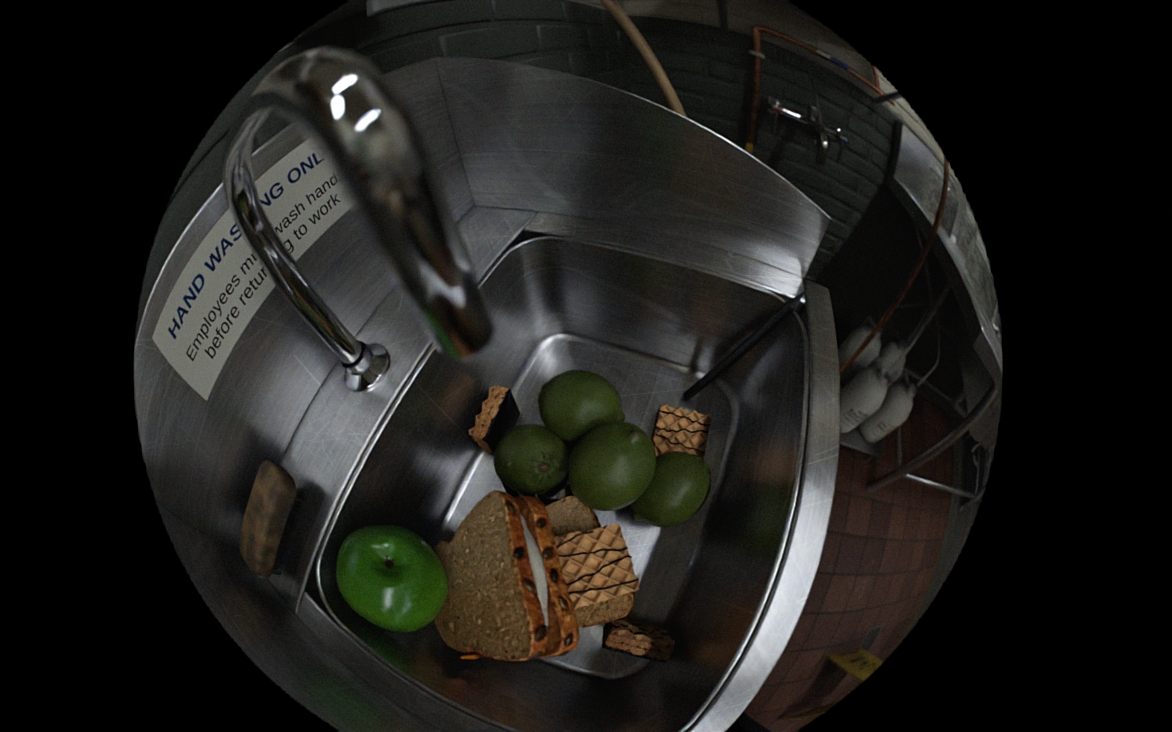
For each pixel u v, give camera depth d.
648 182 0.233
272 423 0.170
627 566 0.194
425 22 0.135
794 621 0.104
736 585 0.155
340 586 0.129
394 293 0.261
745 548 0.172
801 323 0.209
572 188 0.266
